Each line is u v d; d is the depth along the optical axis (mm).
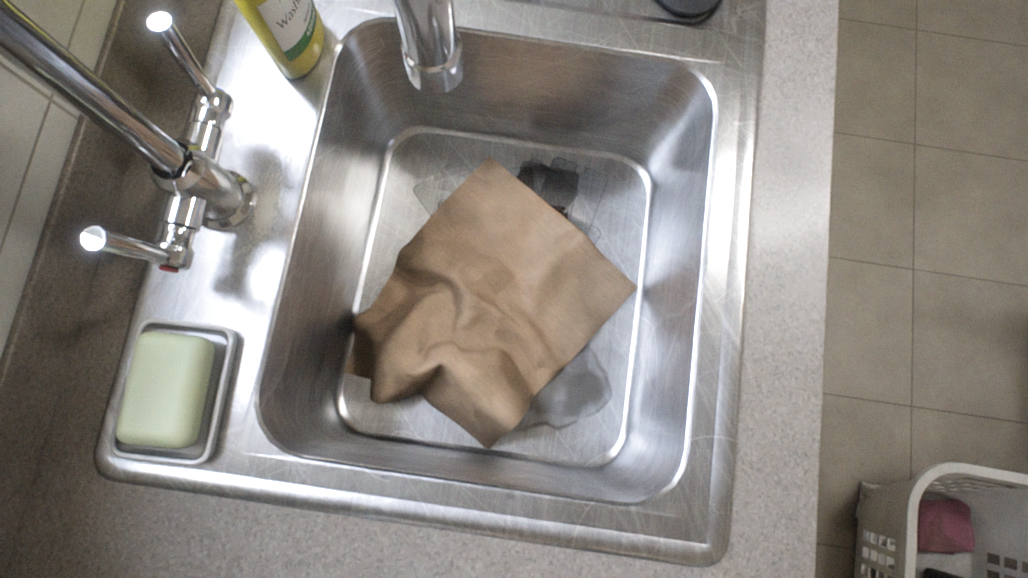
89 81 337
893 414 1419
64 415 485
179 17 559
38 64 307
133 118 377
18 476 458
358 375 675
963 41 1627
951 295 1482
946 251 1505
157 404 453
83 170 478
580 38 566
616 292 702
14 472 454
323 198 570
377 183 717
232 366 495
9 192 420
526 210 711
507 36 566
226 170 493
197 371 464
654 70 581
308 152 534
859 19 1630
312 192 544
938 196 1534
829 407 1417
